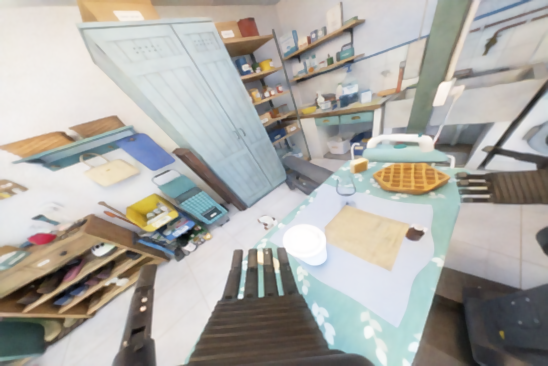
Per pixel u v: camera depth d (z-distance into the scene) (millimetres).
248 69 1489
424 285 290
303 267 381
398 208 442
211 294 1159
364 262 352
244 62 1444
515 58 1146
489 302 349
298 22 1767
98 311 1325
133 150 1332
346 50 1586
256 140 1630
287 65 2142
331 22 1508
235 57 1679
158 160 1461
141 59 908
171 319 1093
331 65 1719
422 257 327
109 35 803
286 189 2044
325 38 1580
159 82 991
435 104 534
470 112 1131
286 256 198
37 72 970
